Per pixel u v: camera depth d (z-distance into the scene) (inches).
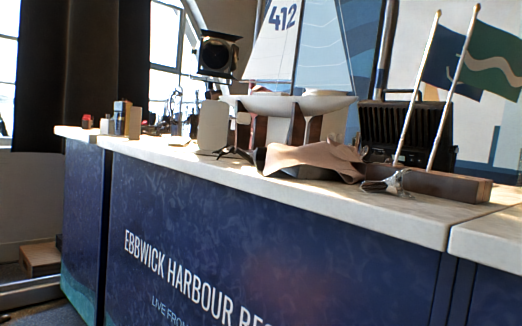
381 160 37.07
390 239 17.86
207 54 77.86
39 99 70.16
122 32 79.72
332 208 17.99
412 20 67.58
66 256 57.16
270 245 23.97
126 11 79.79
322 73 31.49
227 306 27.37
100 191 46.32
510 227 14.88
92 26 67.85
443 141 48.27
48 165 76.23
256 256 24.97
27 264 66.91
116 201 42.57
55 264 66.74
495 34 23.04
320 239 20.98
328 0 31.08
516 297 14.11
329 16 31.07
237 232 26.45
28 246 72.51
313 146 24.63
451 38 24.74
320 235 20.98
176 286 32.78
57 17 70.81
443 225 14.20
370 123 54.36
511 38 23.40
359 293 19.15
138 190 38.30
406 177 22.87
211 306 28.87
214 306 28.58
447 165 49.35
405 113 50.40
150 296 36.48
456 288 15.68
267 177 22.03
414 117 48.87
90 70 68.70
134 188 39.00
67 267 56.82
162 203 34.55
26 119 68.28
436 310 16.30
